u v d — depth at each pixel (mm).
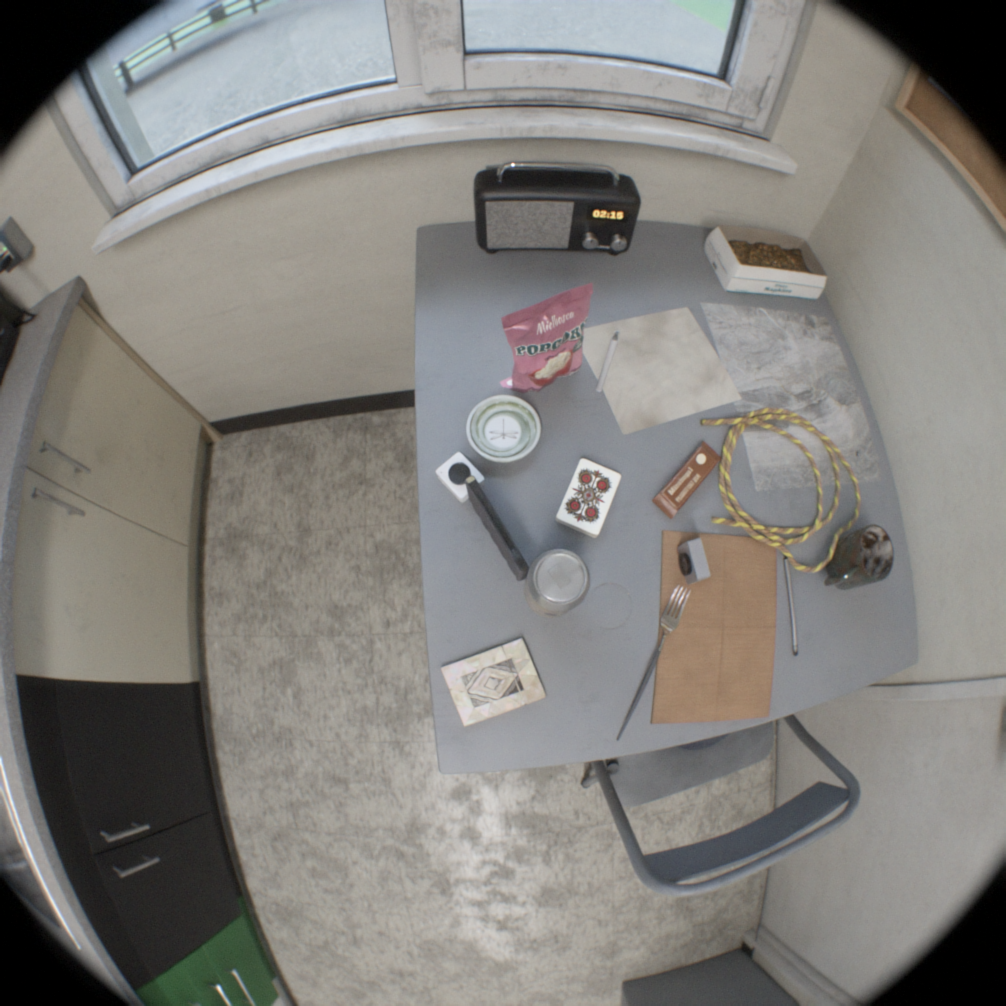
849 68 305
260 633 1337
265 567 1389
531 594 526
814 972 572
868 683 580
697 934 1039
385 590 1371
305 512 1432
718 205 755
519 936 1075
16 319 627
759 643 602
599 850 1161
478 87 516
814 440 684
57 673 611
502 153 656
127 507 959
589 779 1055
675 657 602
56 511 683
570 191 631
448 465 654
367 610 1357
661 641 600
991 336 362
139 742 834
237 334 1029
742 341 731
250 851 1140
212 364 1121
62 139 286
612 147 640
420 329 736
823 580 627
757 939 930
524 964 1036
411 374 1341
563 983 1002
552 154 661
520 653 602
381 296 1005
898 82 252
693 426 690
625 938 1057
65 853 406
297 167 556
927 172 346
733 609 616
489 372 714
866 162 494
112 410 890
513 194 634
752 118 522
